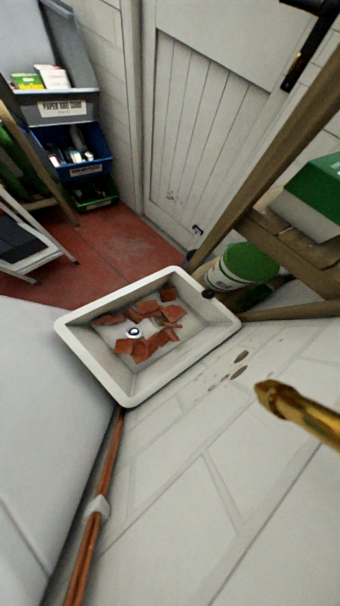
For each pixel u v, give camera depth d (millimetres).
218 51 430
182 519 123
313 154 416
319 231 233
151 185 1025
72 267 1079
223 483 131
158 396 341
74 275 1059
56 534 141
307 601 72
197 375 334
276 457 128
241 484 124
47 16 610
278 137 161
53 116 707
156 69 564
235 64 425
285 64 372
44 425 210
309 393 163
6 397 200
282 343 274
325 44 308
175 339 493
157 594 96
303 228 244
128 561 117
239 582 85
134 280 1114
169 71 542
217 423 190
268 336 325
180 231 1144
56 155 970
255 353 291
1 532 120
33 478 159
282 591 77
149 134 760
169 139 716
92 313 435
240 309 603
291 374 199
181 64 508
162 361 489
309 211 224
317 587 73
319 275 255
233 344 383
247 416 177
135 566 113
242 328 453
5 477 144
